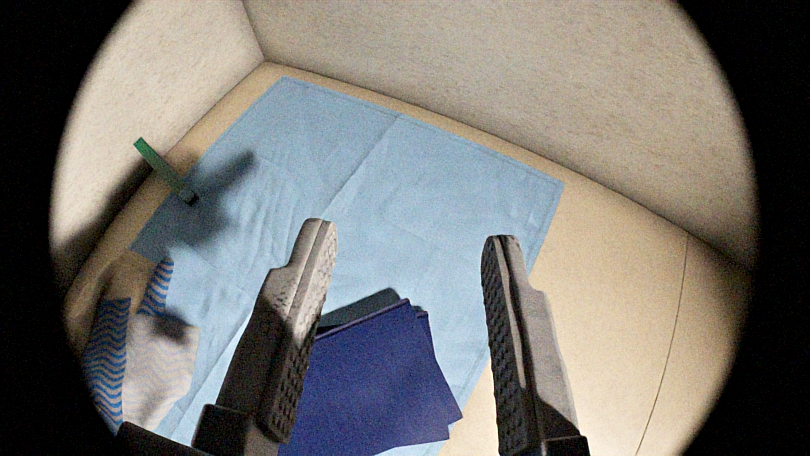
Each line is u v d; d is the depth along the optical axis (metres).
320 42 0.463
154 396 0.281
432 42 0.369
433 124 0.459
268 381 0.067
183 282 0.362
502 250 0.105
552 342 0.079
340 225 0.389
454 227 0.381
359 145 0.445
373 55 0.436
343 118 0.472
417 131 0.453
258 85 0.531
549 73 0.321
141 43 0.339
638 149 0.326
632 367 0.293
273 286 0.087
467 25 0.324
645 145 0.316
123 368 0.296
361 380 0.287
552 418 0.063
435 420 0.268
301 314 0.083
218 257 0.376
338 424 0.269
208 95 0.500
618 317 0.320
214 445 0.051
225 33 0.462
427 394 0.279
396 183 0.413
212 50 0.459
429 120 0.463
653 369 0.289
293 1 0.409
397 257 0.367
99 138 0.346
